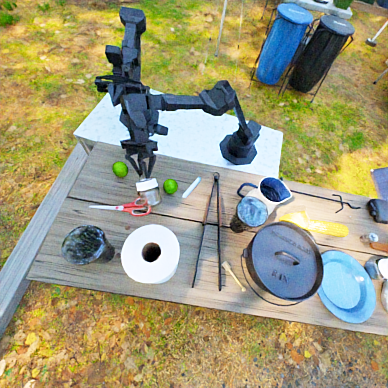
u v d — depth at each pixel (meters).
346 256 0.695
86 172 0.712
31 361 1.026
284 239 0.578
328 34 1.821
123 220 0.654
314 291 0.514
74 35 2.313
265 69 2.189
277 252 0.547
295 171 1.881
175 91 2.136
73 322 1.124
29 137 1.616
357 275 0.680
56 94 1.866
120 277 0.578
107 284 0.566
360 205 0.832
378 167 2.080
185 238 0.658
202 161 0.943
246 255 0.561
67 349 1.068
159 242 0.417
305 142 2.085
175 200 0.715
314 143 2.095
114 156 0.760
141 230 0.423
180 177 0.762
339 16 1.959
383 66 3.143
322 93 2.543
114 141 0.919
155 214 0.699
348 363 1.237
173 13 2.898
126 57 0.710
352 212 0.809
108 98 1.035
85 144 0.959
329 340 1.276
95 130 0.931
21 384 0.985
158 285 0.584
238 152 0.938
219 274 0.604
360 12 4.096
